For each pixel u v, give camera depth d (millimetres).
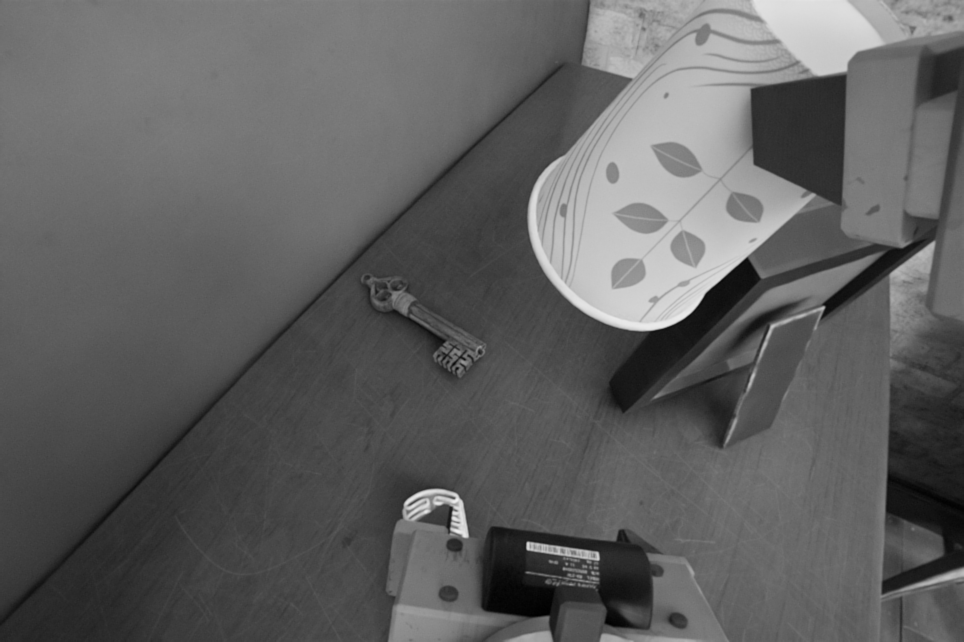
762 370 351
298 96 394
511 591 154
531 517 368
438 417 421
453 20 538
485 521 366
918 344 979
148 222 319
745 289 253
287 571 339
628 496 379
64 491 329
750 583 336
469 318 488
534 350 466
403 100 519
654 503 375
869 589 331
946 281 68
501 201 602
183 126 316
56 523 331
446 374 448
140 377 357
